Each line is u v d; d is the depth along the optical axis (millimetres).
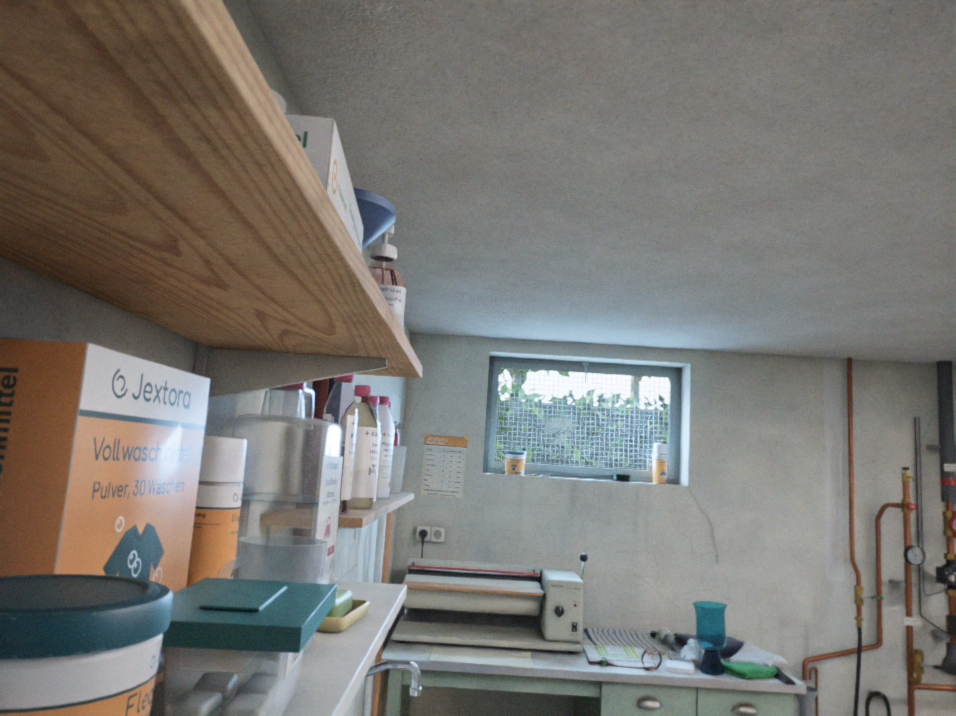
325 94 1274
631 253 2088
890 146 1338
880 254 1961
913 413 3573
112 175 346
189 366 901
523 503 3507
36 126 297
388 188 1700
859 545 3482
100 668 302
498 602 3104
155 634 327
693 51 1077
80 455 444
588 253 2114
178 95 263
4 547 428
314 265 489
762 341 3287
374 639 746
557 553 3473
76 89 263
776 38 1033
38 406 440
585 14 1005
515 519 3496
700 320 2926
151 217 407
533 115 1304
